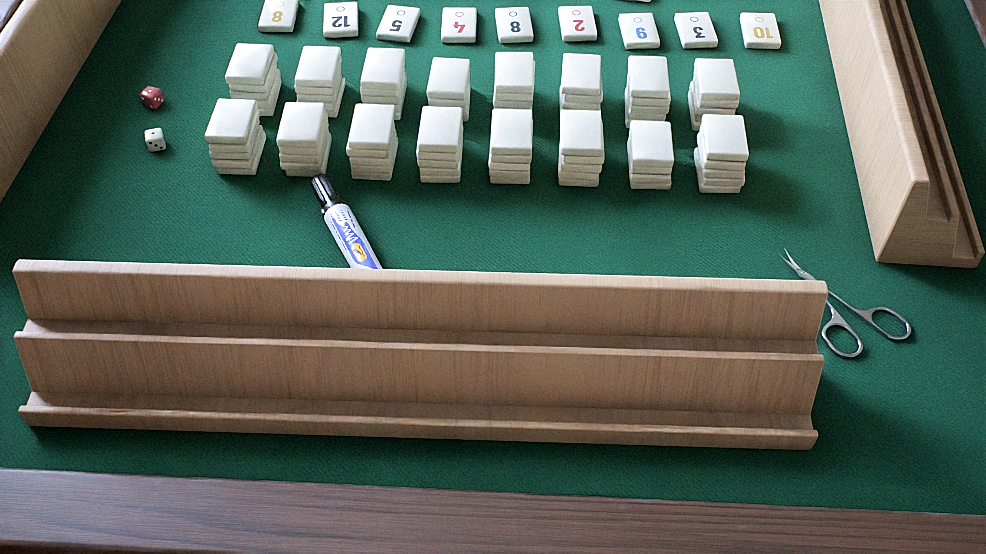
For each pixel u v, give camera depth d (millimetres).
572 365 513
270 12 771
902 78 661
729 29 766
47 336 517
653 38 747
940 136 665
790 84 722
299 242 623
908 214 575
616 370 514
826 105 706
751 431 513
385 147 634
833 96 713
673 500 503
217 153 647
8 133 648
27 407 525
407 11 771
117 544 488
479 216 637
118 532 492
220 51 750
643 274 604
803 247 618
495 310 516
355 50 750
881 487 510
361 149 638
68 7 711
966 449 524
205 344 514
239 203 645
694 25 758
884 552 484
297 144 636
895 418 537
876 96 628
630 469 517
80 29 730
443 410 530
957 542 487
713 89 664
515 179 652
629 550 485
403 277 509
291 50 751
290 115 649
